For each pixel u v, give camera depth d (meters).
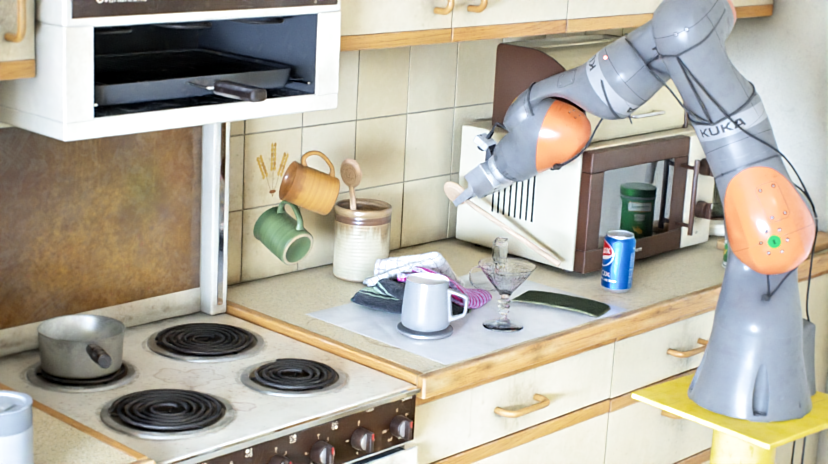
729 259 3.016
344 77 3.153
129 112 2.328
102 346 2.497
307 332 2.788
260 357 2.689
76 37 2.217
